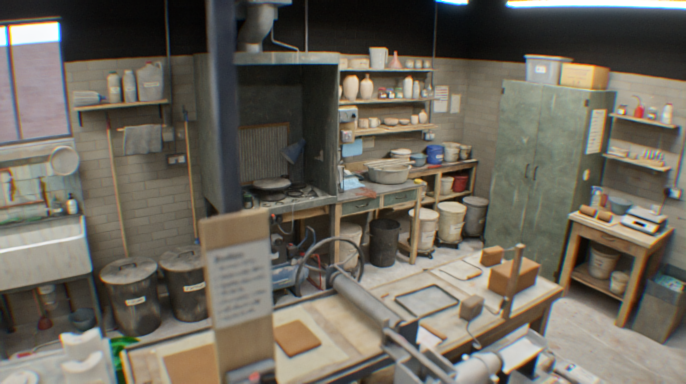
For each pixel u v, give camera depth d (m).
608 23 3.316
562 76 3.417
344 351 1.710
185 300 3.175
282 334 1.774
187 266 3.105
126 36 2.930
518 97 3.731
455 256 4.445
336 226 3.602
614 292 3.233
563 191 3.489
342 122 3.326
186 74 3.250
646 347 2.847
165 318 3.302
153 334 3.094
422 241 4.331
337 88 3.156
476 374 1.555
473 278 2.522
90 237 3.199
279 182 3.394
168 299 3.572
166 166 3.377
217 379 1.515
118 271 2.980
